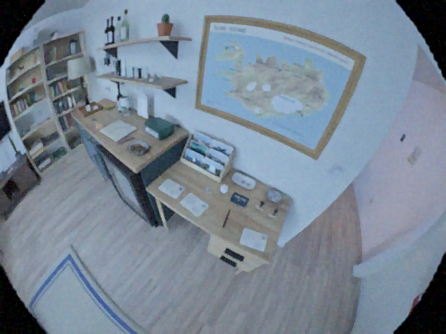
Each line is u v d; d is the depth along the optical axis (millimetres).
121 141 987
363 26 286
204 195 966
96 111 1298
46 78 957
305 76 593
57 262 794
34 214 997
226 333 787
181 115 1155
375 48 315
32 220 928
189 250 1339
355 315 734
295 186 994
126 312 760
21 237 670
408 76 257
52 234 974
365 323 506
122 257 1127
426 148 689
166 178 1016
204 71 839
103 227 1285
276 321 872
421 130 793
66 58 1112
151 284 1020
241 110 882
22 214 875
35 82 840
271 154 961
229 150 1038
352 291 991
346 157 695
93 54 1273
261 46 607
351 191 2304
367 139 573
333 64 485
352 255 1361
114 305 766
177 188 971
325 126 674
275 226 863
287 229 1281
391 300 418
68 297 602
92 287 804
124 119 1225
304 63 558
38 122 1220
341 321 737
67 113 1708
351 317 733
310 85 605
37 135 1281
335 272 1215
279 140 860
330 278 1166
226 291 1088
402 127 1250
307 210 1047
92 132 1024
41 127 1314
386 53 288
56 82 1260
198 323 836
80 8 797
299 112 714
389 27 183
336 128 654
